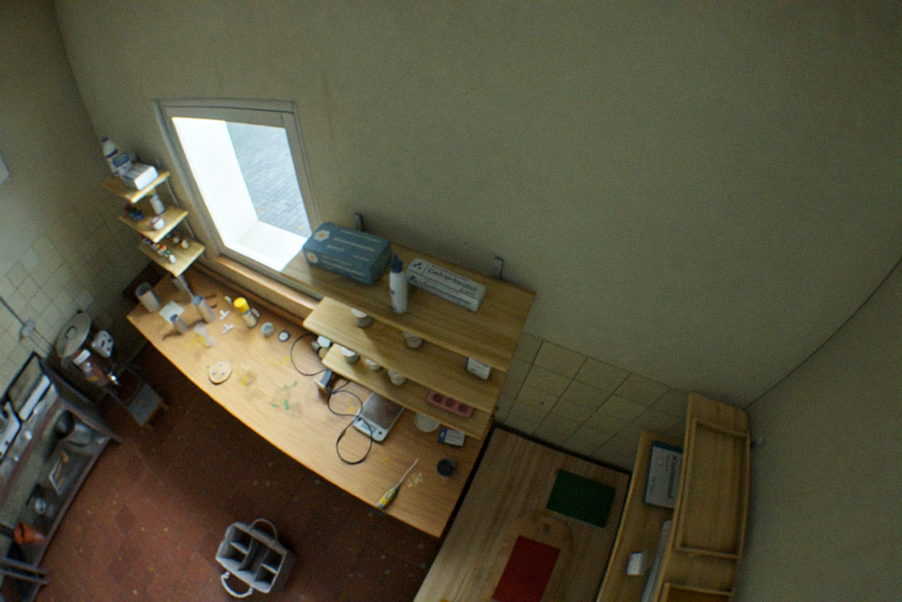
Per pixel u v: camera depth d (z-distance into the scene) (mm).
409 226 994
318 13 618
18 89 873
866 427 349
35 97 1029
